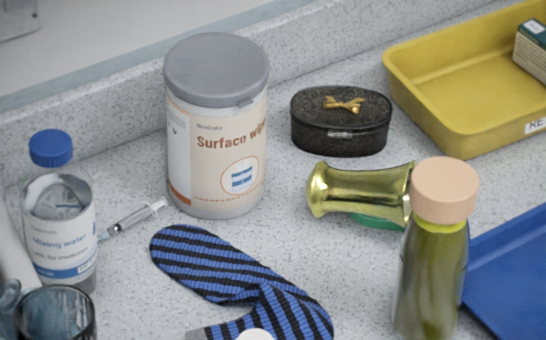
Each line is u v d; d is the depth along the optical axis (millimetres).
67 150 1305
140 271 1450
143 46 1560
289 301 1386
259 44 1617
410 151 1596
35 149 1304
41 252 1365
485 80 1689
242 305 1420
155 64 1554
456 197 1254
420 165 1284
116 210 1515
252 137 1449
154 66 1551
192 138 1435
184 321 1403
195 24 1583
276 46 1635
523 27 1677
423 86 1678
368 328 1402
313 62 1687
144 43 1558
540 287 1446
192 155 1451
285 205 1527
